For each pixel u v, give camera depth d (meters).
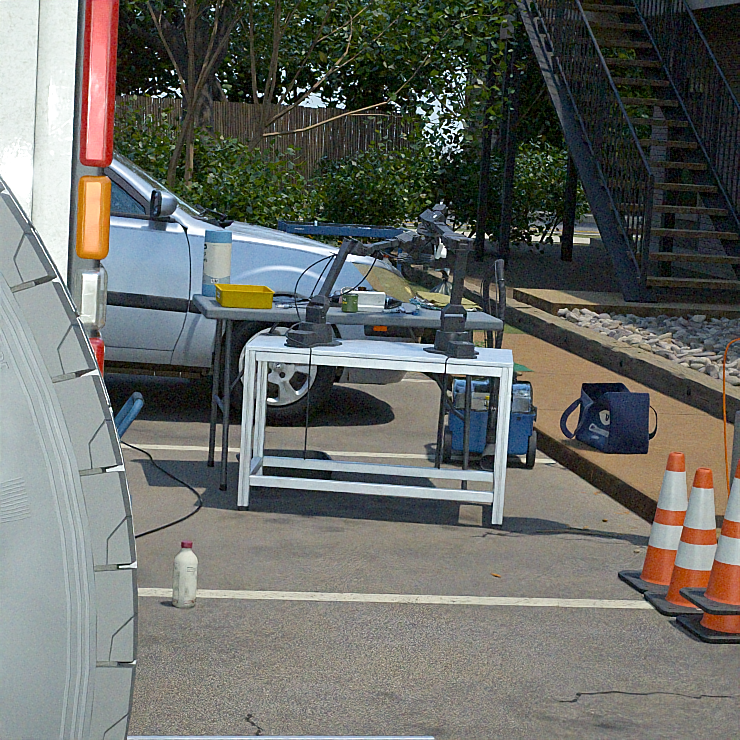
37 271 0.892
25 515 0.883
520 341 13.203
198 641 5.462
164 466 8.181
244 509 7.334
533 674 5.330
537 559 6.800
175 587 5.823
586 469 8.476
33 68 2.661
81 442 0.894
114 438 0.922
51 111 2.669
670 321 13.845
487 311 9.092
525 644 5.643
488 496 7.267
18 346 0.880
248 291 7.630
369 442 9.138
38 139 2.677
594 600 6.239
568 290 16.446
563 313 13.823
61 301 0.900
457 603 6.089
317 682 5.128
